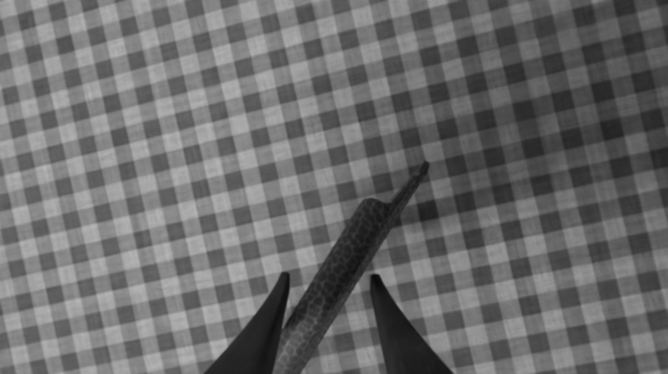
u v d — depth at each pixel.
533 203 0.235
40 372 0.264
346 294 0.182
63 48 0.261
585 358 0.233
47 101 0.263
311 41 0.247
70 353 0.262
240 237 0.251
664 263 0.229
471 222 0.238
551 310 0.235
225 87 0.252
